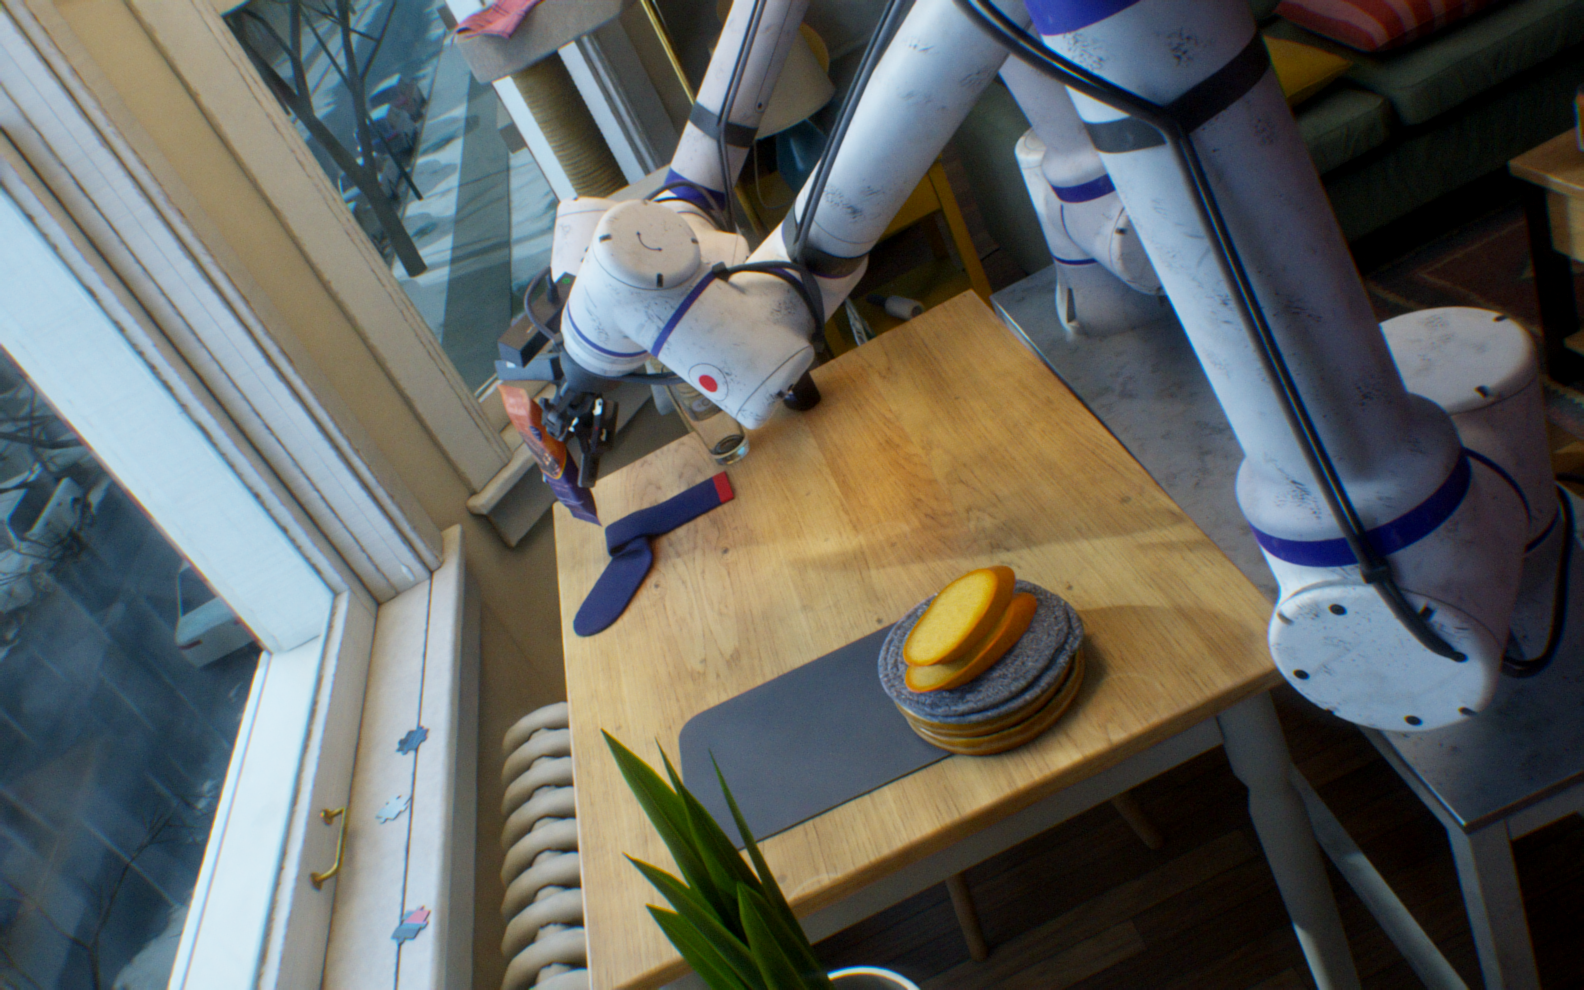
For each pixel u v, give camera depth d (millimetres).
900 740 1212
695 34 5246
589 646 1572
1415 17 2496
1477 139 2599
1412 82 2504
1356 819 1786
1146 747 1110
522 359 1307
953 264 3308
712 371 1188
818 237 1197
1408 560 904
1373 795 1804
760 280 1223
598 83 2512
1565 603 1061
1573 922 1555
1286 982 1648
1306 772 1880
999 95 2887
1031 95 1530
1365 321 862
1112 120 802
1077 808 1201
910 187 1141
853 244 1196
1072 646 1153
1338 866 1616
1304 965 1656
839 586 1448
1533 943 1556
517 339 1308
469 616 2135
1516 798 1046
